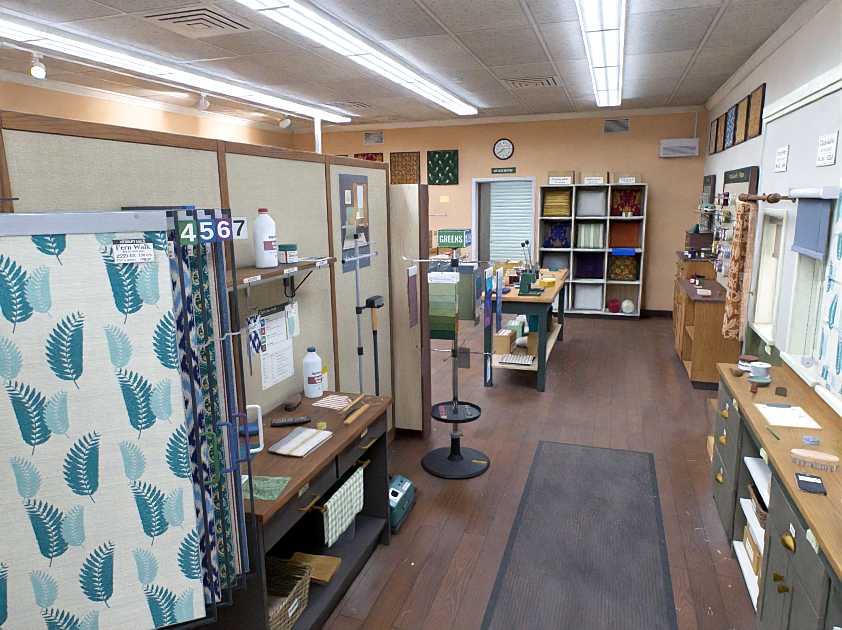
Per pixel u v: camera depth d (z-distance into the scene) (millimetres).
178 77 5301
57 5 3562
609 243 8704
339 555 2741
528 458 4066
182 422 1503
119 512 1484
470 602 2631
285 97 6817
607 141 8463
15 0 3463
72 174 1712
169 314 1445
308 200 3033
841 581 1496
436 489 3655
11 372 1342
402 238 4134
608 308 8869
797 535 1905
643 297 8723
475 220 9294
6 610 1425
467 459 3980
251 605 1956
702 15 3963
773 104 3633
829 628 1670
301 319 3022
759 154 4991
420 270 4138
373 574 2838
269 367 2756
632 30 4299
